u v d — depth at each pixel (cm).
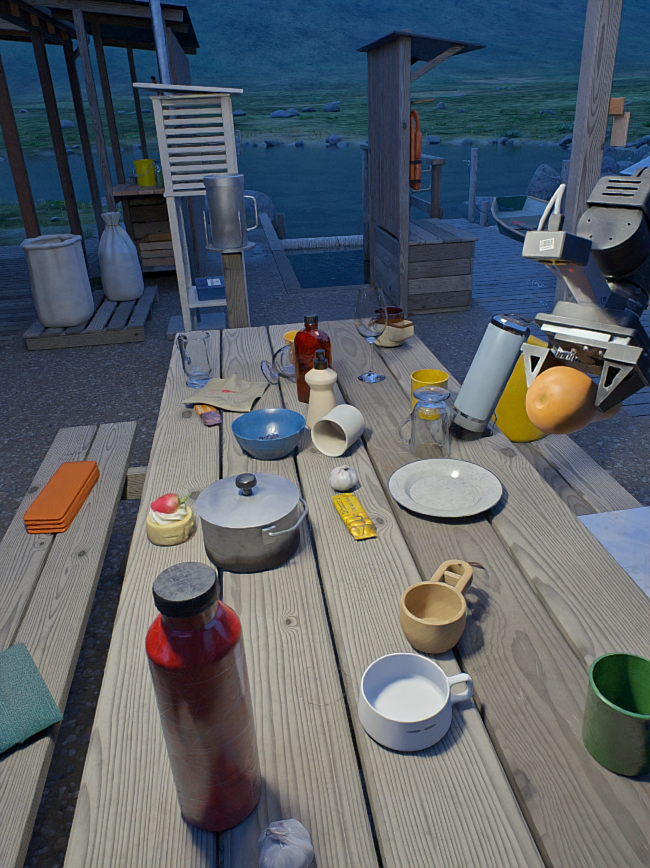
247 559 96.5
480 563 97.1
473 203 849.4
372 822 138.9
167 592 53.3
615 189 59.8
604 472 177.0
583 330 62.6
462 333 434.4
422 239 460.1
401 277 455.6
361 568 98.0
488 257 645.3
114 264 484.1
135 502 258.7
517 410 189.5
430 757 69.1
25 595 140.2
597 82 257.5
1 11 480.0
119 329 437.0
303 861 57.1
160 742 72.0
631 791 64.8
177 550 103.8
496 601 90.3
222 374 186.0
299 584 95.2
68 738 160.8
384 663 76.6
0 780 100.8
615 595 90.5
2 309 536.8
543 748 69.5
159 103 311.5
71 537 159.1
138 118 754.6
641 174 66.2
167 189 328.1
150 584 96.5
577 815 62.8
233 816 62.2
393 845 61.0
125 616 90.5
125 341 442.8
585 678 77.7
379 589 93.5
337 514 111.3
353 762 69.0
